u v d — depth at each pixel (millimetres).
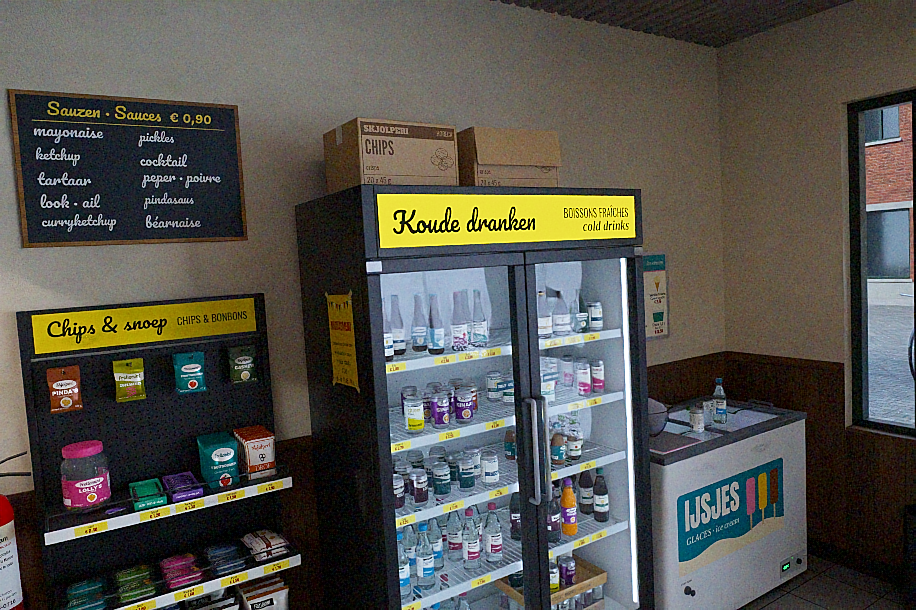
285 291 2405
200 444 2164
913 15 2882
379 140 2076
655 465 2673
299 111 2415
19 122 1931
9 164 1932
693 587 2758
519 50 2968
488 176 2324
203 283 2246
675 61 3556
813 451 3454
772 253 3563
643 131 3431
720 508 2844
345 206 1962
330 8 2469
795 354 3497
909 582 2886
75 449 1879
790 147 3424
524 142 2384
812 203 3349
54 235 1989
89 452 1890
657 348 3536
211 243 2257
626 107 3356
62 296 2017
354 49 2527
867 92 3076
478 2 2838
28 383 1932
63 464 1997
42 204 1969
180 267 2204
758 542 3013
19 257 1953
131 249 2120
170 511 1922
